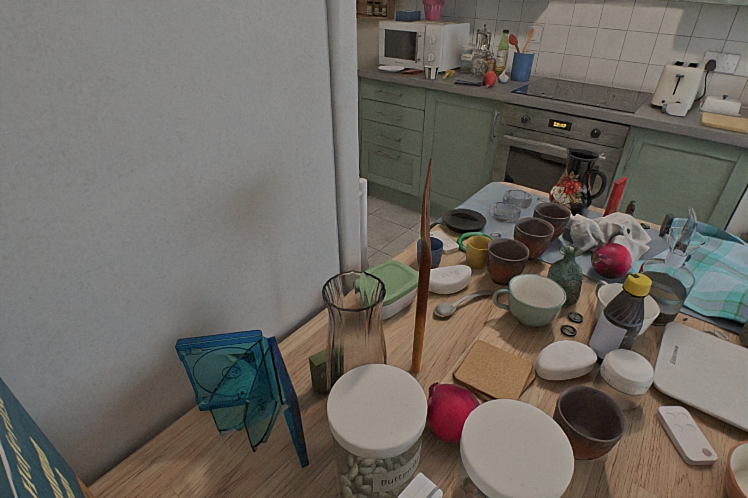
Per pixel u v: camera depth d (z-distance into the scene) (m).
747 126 1.618
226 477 0.465
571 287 0.691
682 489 0.453
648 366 0.527
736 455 0.450
